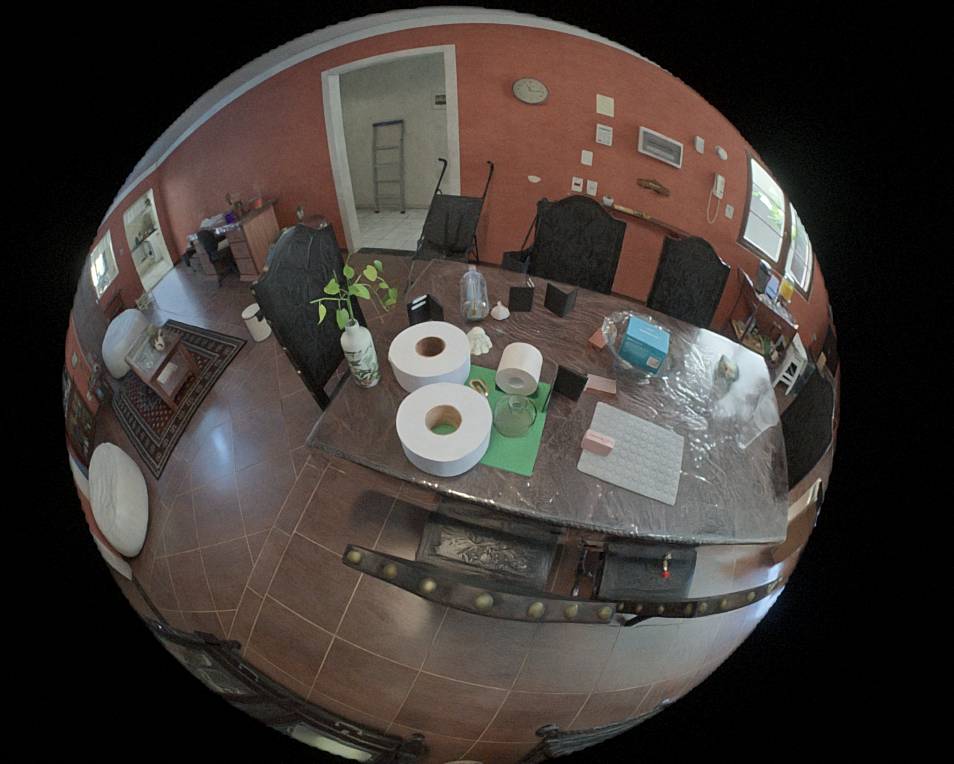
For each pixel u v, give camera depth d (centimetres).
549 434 88.0
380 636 110.8
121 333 206.7
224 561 126.0
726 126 61.8
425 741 65.7
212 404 194.6
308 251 101.7
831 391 40.9
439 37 102.4
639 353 88.5
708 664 57.4
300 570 129.6
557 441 86.5
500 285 131.0
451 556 95.3
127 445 167.5
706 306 128.4
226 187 262.7
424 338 99.5
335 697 83.4
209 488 153.8
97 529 70.3
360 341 85.9
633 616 106.3
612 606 36.4
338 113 186.7
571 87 121.7
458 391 86.4
